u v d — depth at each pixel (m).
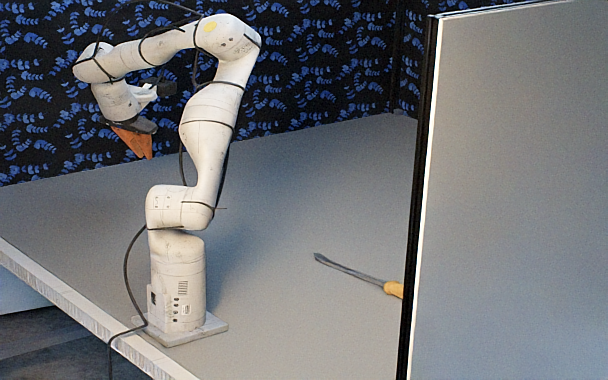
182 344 2.138
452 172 1.427
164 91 2.581
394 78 3.411
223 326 2.178
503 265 1.563
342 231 2.638
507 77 1.409
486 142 1.438
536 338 1.680
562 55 1.448
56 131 2.873
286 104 3.245
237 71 2.204
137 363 2.138
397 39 3.352
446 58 1.338
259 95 3.179
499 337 1.628
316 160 3.074
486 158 1.451
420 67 3.341
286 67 3.190
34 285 2.428
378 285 2.382
